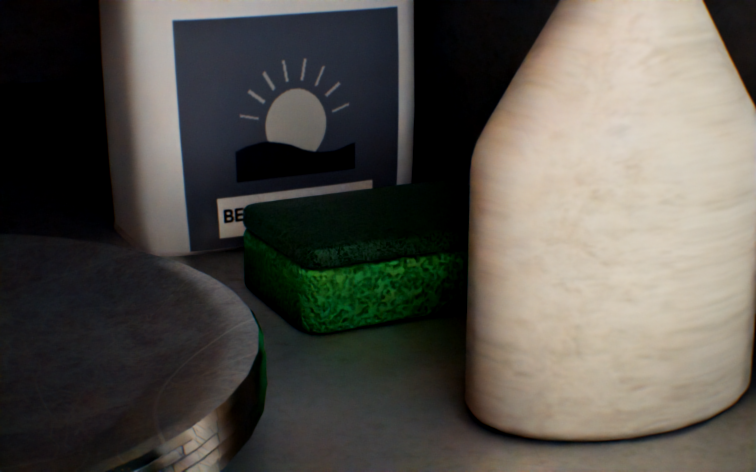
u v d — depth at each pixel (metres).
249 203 0.569
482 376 0.400
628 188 0.375
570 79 0.376
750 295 0.414
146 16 0.538
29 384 0.393
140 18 0.539
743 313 0.410
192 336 0.413
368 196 0.533
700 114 0.382
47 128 0.795
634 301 0.384
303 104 0.570
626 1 0.377
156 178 0.554
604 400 0.391
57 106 0.856
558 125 0.374
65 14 0.931
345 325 0.481
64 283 0.466
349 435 0.402
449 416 0.415
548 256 0.379
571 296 0.382
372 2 0.576
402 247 0.484
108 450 0.336
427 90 0.675
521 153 0.377
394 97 0.591
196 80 0.547
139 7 0.538
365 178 0.592
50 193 0.658
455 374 0.446
